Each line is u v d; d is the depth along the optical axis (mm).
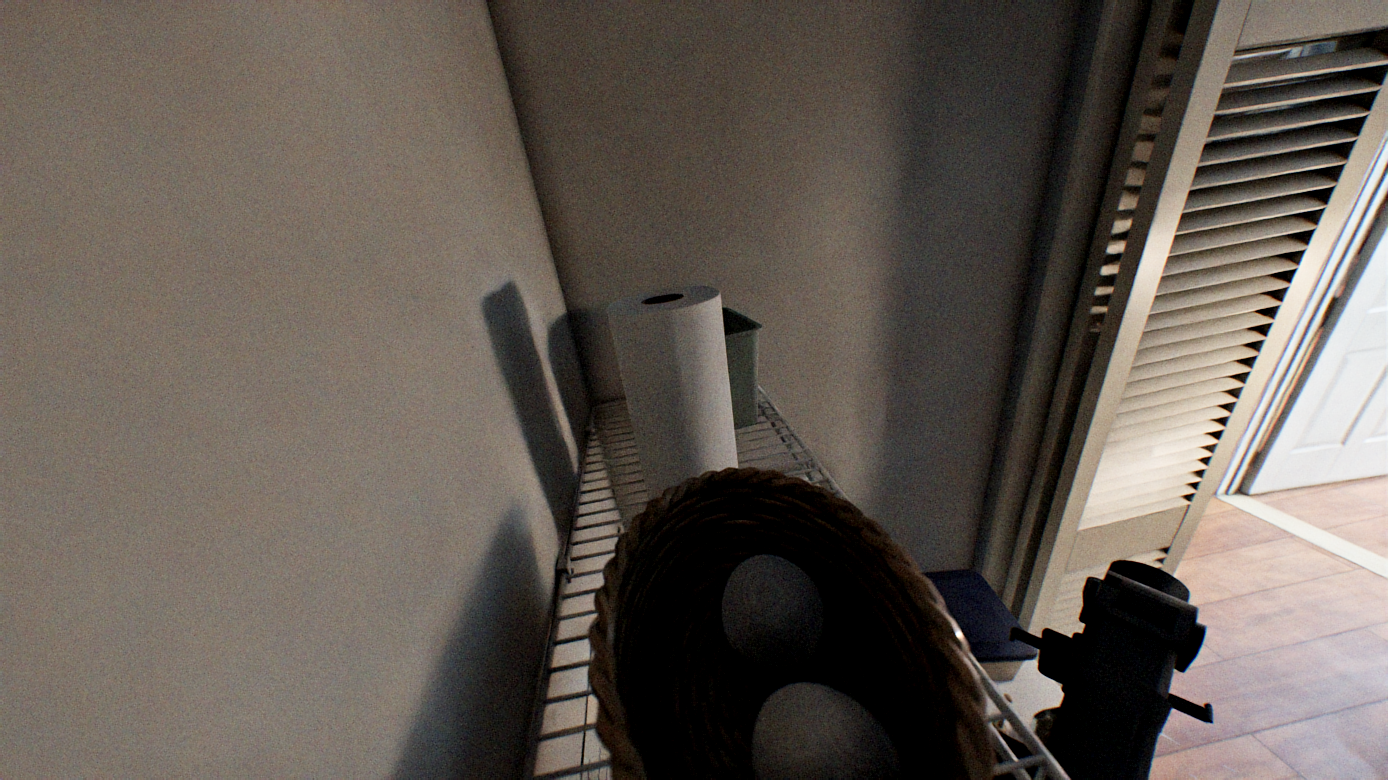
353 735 145
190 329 117
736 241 677
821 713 194
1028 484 909
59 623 83
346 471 164
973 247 731
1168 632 358
